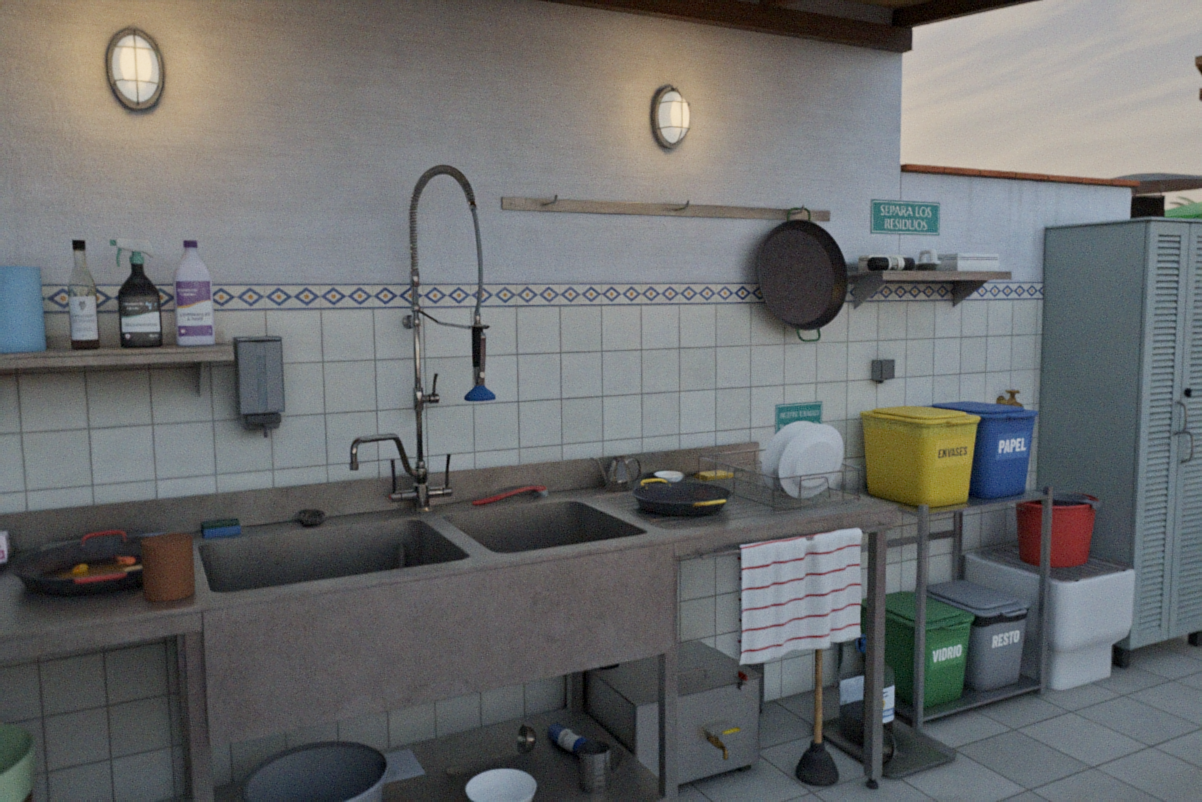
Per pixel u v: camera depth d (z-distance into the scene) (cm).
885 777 295.8
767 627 252.8
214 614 193.8
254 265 257.9
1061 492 384.0
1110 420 376.9
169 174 246.5
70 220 237.2
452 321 284.0
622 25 301.9
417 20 272.2
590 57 297.8
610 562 235.5
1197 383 382.1
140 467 248.6
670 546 243.2
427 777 265.5
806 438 274.1
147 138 243.4
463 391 287.5
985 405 356.3
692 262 321.6
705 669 294.2
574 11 294.0
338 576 260.2
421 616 214.2
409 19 271.1
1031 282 397.4
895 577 376.5
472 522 276.9
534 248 294.8
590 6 294.5
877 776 288.3
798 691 358.6
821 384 350.8
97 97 237.6
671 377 320.8
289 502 265.2
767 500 288.6
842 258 340.7
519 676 226.7
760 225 333.0
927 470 325.7
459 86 279.5
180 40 244.9
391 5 268.5
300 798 250.4
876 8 348.1
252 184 255.9
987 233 384.3
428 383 282.2
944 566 388.6
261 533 252.1
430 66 275.1
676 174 315.7
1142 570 375.1
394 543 266.7
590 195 302.0
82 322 226.0
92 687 248.0
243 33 251.6
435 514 272.4
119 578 200.9
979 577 383.0
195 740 197.1
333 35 262.1
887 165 357.1
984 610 346.4
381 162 271.1
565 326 301.1
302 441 267.0
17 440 235.4
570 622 231.8
